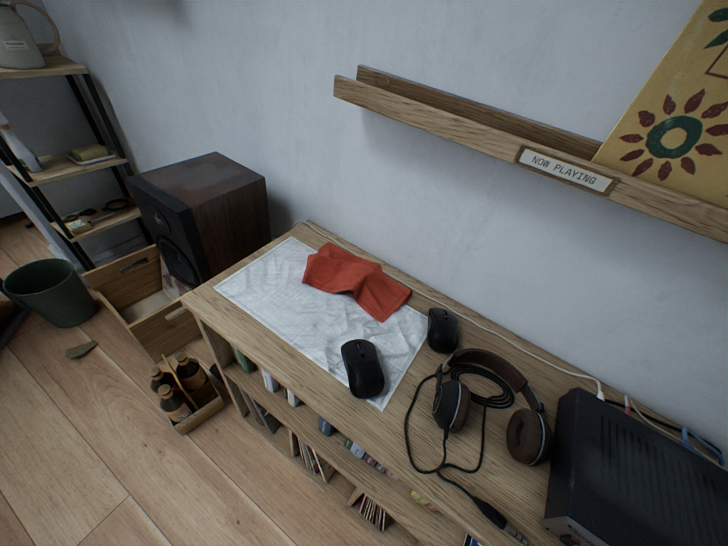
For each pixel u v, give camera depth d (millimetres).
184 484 941
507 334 589
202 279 668
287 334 509
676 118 293
